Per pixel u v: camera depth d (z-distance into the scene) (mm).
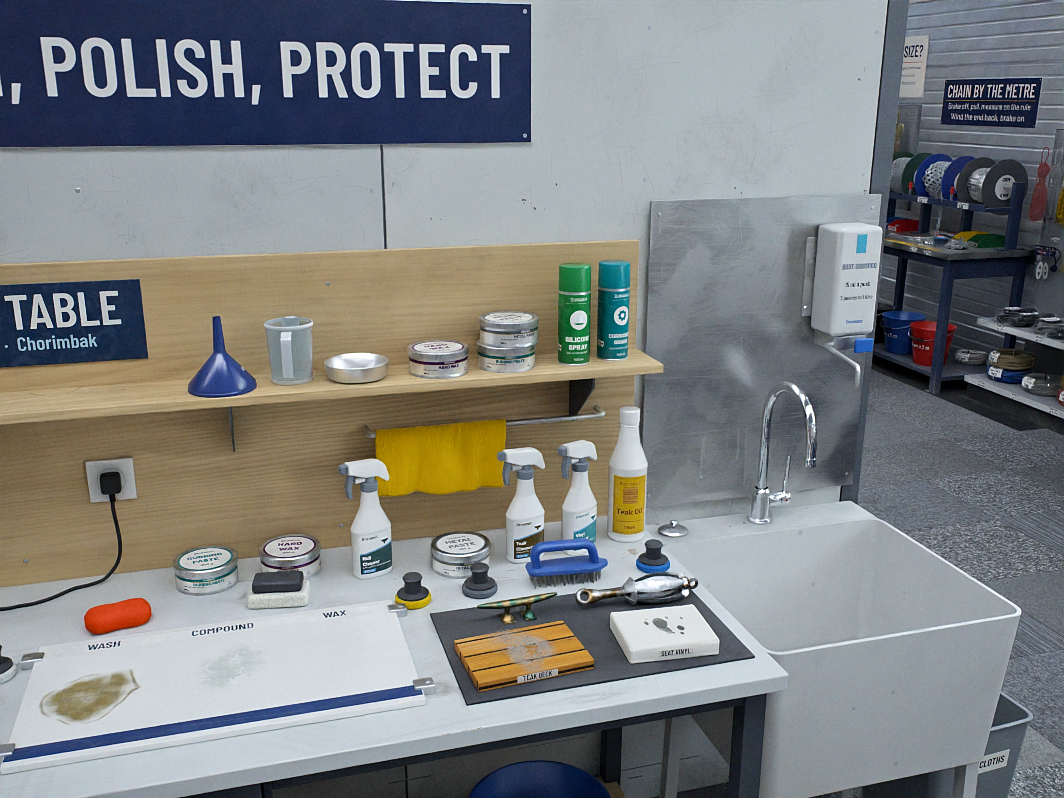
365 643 1739
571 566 1971
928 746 1998
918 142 7382
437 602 1906
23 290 1821
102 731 1498
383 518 1988
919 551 2248
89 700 1574
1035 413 5863
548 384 2168
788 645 2403
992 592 2038
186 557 1976
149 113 1825
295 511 2085
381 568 2005
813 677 1848
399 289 2019
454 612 1859
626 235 2158
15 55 1741
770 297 2282
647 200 2150
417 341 2059
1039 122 6279
